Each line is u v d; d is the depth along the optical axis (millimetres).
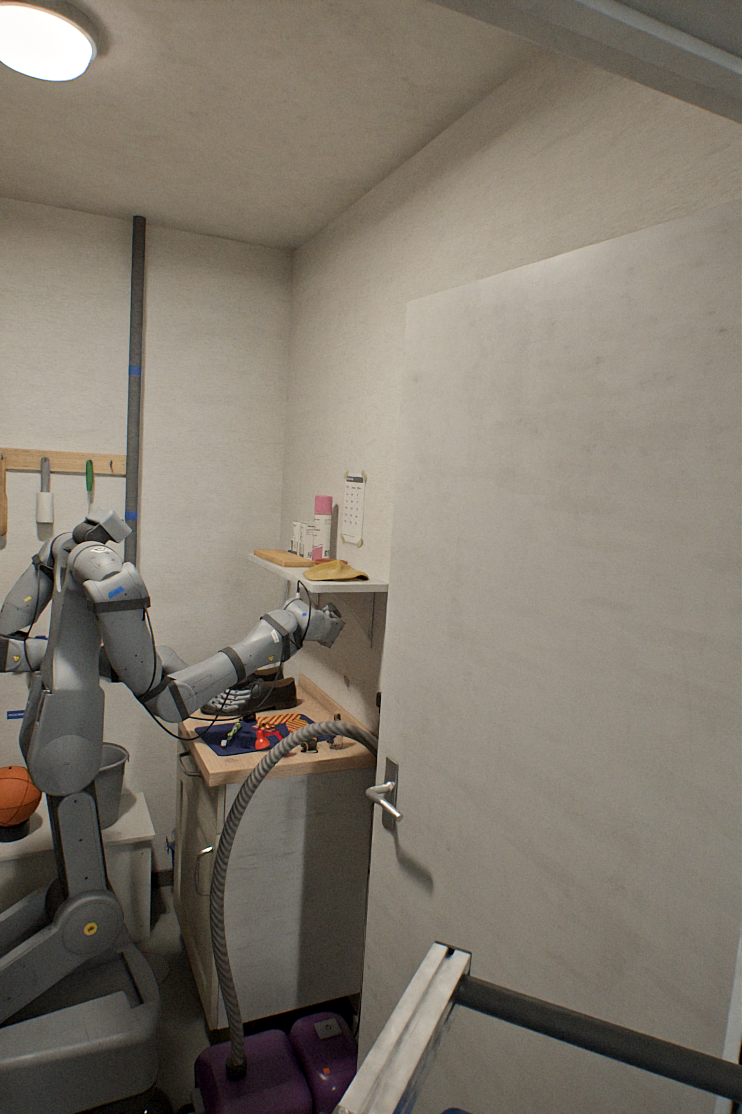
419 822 1384
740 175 955
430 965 695
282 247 2646
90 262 2411
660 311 908
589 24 511
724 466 835
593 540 1007
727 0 490
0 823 2273
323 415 2392
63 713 1570
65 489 2471
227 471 2699
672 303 893
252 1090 1644
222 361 2638
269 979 1947
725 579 834
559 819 1065
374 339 2027
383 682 1496
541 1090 1097
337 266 2289
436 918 1337
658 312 911
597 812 1002
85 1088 1534
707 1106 851
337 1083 1685
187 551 2675
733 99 616
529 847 1120
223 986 1636
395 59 1397
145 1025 1608
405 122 1648
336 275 2296
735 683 824
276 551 2356
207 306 2590
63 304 2393
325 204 2192
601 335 992
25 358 2367
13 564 2433
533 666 1112
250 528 2764
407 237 1846
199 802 2028
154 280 2503
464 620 1260
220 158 1903
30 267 2338
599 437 996
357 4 1236
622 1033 628
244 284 2634
